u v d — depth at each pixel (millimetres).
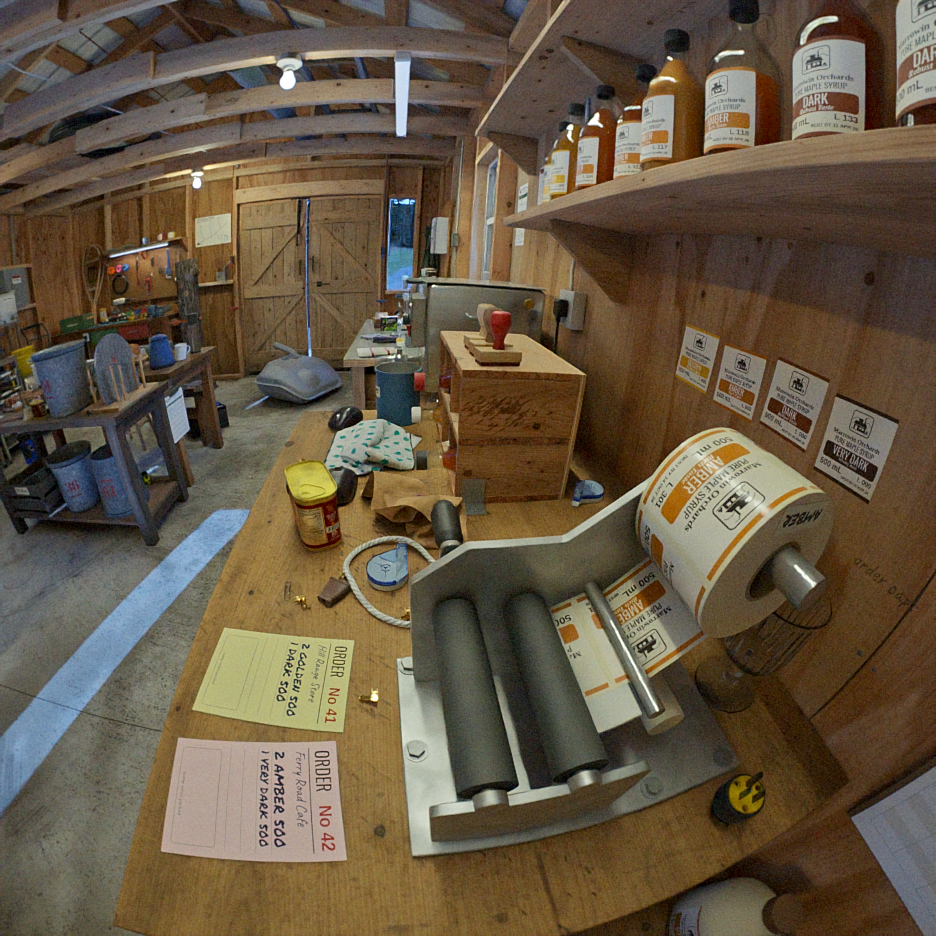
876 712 191
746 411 405
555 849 199
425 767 255
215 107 1475
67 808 509
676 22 306
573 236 591
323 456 725
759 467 195
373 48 1113
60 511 1499
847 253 234
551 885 173
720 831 189
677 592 226
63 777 580
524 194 1453
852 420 259
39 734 652
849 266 235
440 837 189
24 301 2360
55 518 1448
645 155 327
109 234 3068
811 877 175
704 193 251
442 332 769
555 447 594
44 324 2808
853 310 242
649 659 231
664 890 156
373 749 271
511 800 164
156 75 932
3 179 1174
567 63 506
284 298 4004
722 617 203
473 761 171
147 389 1572
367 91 1627
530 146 992
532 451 591
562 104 704
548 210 516
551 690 213
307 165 3272
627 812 215
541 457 598
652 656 231
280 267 3829
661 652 228
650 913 258
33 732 646
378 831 207
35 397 1400
